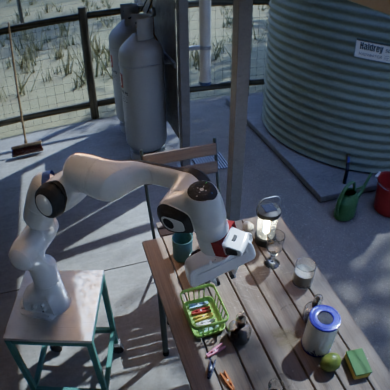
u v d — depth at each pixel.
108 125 4.265
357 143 3.203
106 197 1.095
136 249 2.788
